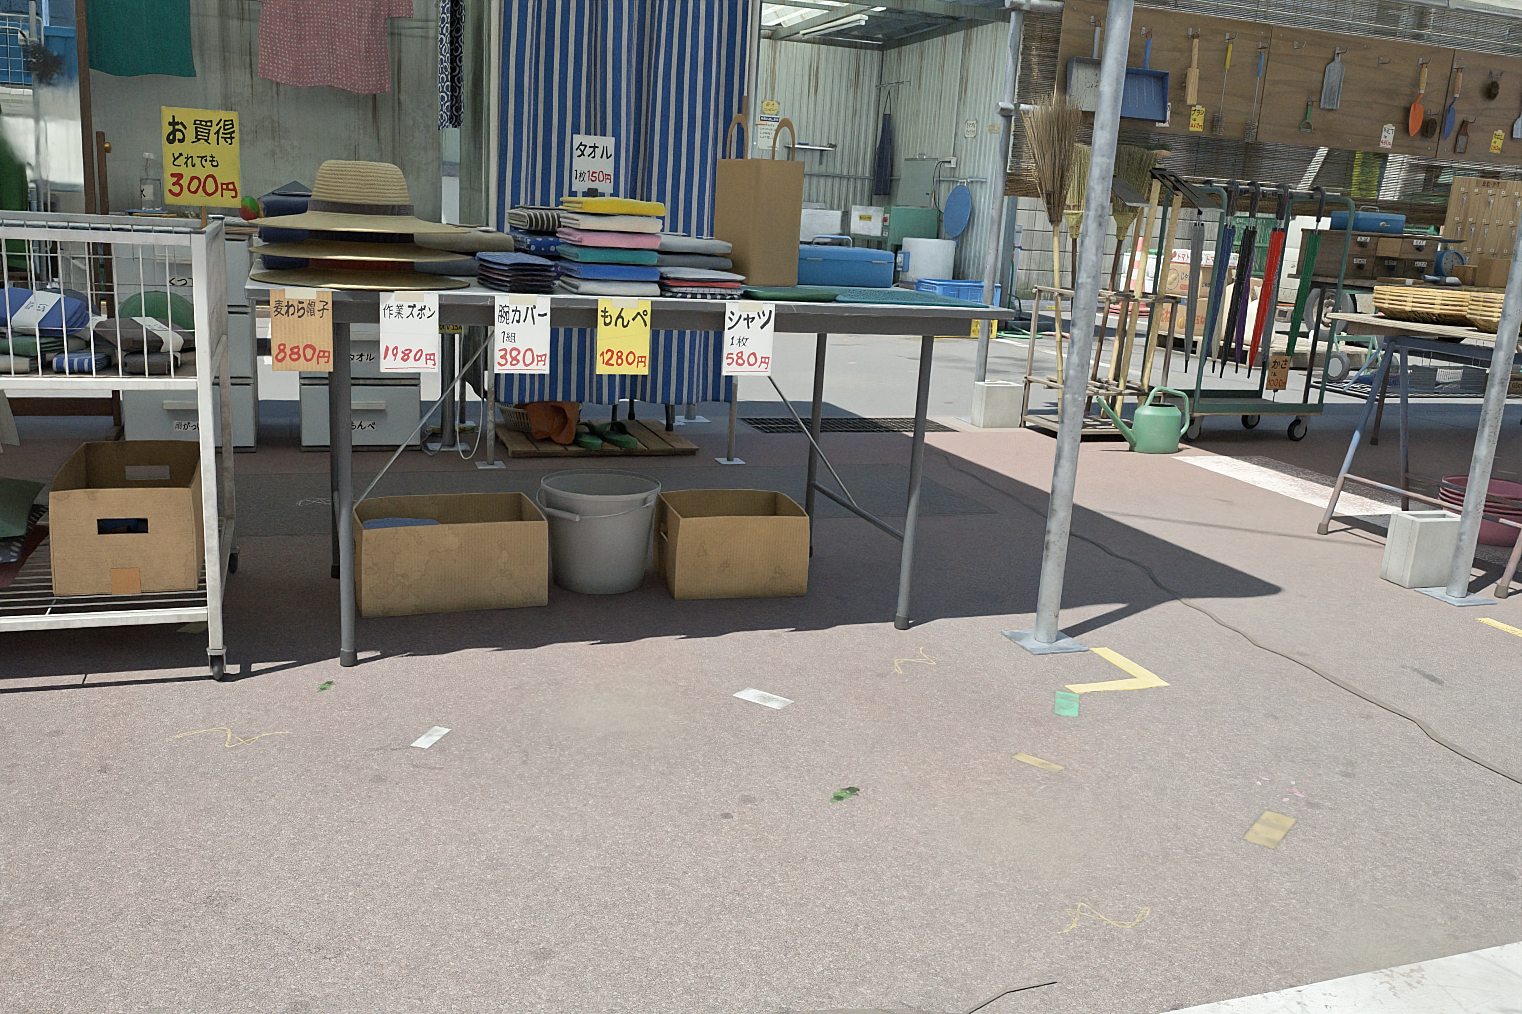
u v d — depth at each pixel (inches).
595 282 92.46
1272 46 220.57
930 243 395.68
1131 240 524.29
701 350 170.64
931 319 102.83
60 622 85.57
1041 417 217.26
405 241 90.74
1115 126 98.54
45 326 84.36
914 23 424.66
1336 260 223.77
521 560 109.04
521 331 90.43
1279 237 210.49
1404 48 230.19
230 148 105.49
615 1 154.14
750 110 163.90
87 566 89.56
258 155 178.57
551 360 164.74
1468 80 236.93
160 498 90.16
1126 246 523.86
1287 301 435.97
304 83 172.65
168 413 158.34
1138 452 201.77
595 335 164.24
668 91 160.21
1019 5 203.29
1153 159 205.44
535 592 110.27
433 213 188.33
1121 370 209.24
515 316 90.03
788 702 92.94
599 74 156.42
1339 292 214.92
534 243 104.03
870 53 458.28
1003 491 167.31
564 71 155.15
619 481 121.72
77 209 160.01
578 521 112.64
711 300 94.81
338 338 88.82
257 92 176.59
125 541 89.98
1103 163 99.04
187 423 159.36
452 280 93.12
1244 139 223.29
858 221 436.46
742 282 114.25
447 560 106.45
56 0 155.65
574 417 174.10
